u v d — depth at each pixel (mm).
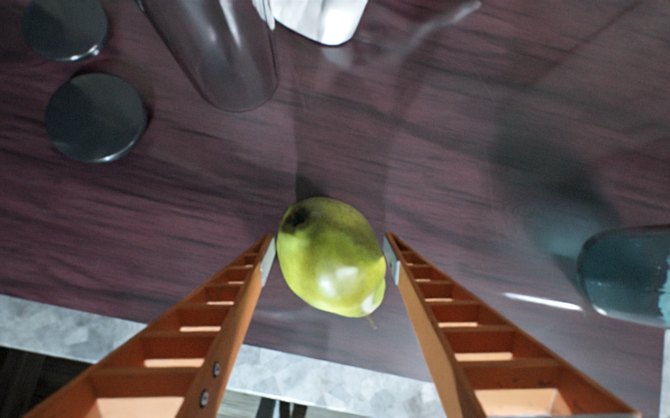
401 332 223
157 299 210
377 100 244
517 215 243
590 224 248
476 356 99
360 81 244
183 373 80
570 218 247
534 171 249
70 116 206
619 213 252
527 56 262
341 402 216
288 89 238
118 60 228
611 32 273
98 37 217
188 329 110
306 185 230
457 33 258
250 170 227
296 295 219
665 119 267
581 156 255
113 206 215
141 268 212
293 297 219
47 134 216
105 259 210
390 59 249
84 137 205
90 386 80
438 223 236
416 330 116
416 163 240
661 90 270
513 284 236
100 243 211
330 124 237
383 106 243
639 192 256
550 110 257
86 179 215
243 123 231
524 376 83
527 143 251
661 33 278
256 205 224
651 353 239
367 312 191
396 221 233
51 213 210
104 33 219
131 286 210
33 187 211
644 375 237
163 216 217
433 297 125
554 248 242
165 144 223
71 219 211
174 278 213
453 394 81
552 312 236
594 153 256
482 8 263
